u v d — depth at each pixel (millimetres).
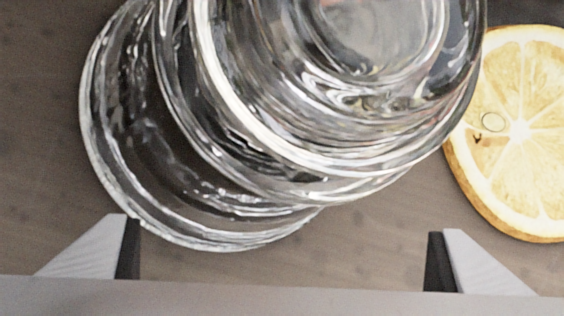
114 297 146
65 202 301
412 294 154
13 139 297
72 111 304
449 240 201
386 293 154
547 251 357
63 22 306
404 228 339
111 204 306
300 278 324
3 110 297
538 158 355
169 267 310
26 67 301
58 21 306
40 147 300
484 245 349
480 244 348
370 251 334
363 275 332
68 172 302
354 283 331
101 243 188
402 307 151
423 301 153
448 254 199
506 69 355
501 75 354
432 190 344
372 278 333
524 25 359
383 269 335
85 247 186
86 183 304
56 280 148
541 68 359
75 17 308
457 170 345
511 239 353
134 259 190
